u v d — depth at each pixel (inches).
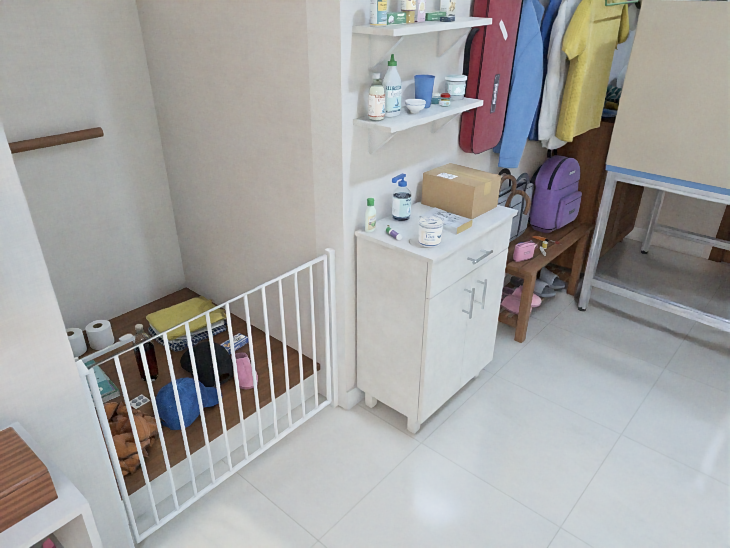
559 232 123.35
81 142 96.13
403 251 77.88
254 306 106.36
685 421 96.68
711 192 101.59
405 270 79.62
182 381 86.02
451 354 90.11
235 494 82.63
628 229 154.69
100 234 103.84
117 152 101.33
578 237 121.48
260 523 78.36
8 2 82.47
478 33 87.90
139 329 89.67
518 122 102.84
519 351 113.89
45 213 95.44
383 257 81.61
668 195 151.54
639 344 116.35
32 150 90.88
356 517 79.25
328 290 87.71
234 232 101.60
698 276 142.33
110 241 105.75
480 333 96.38
